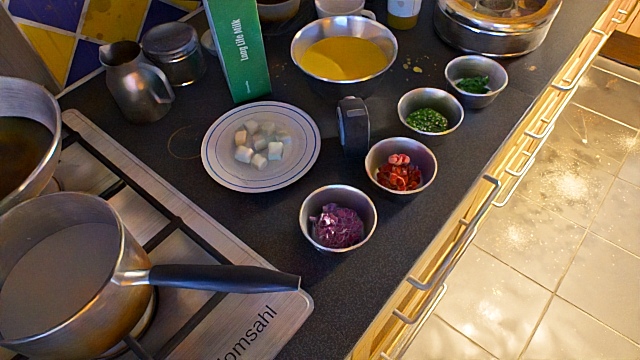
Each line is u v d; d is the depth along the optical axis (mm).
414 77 689
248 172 579
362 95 638
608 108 1875
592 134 1790
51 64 660
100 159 561
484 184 818
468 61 660
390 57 642
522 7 711
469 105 631
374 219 490
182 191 572
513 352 1291
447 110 619
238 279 335
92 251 432
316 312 468
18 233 416
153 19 759
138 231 531
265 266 495
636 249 1475
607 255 1466
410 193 516
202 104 671
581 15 771
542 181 1658
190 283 344
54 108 506
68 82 696
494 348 1300
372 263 500
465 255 1486
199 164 599
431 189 558
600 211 1569
